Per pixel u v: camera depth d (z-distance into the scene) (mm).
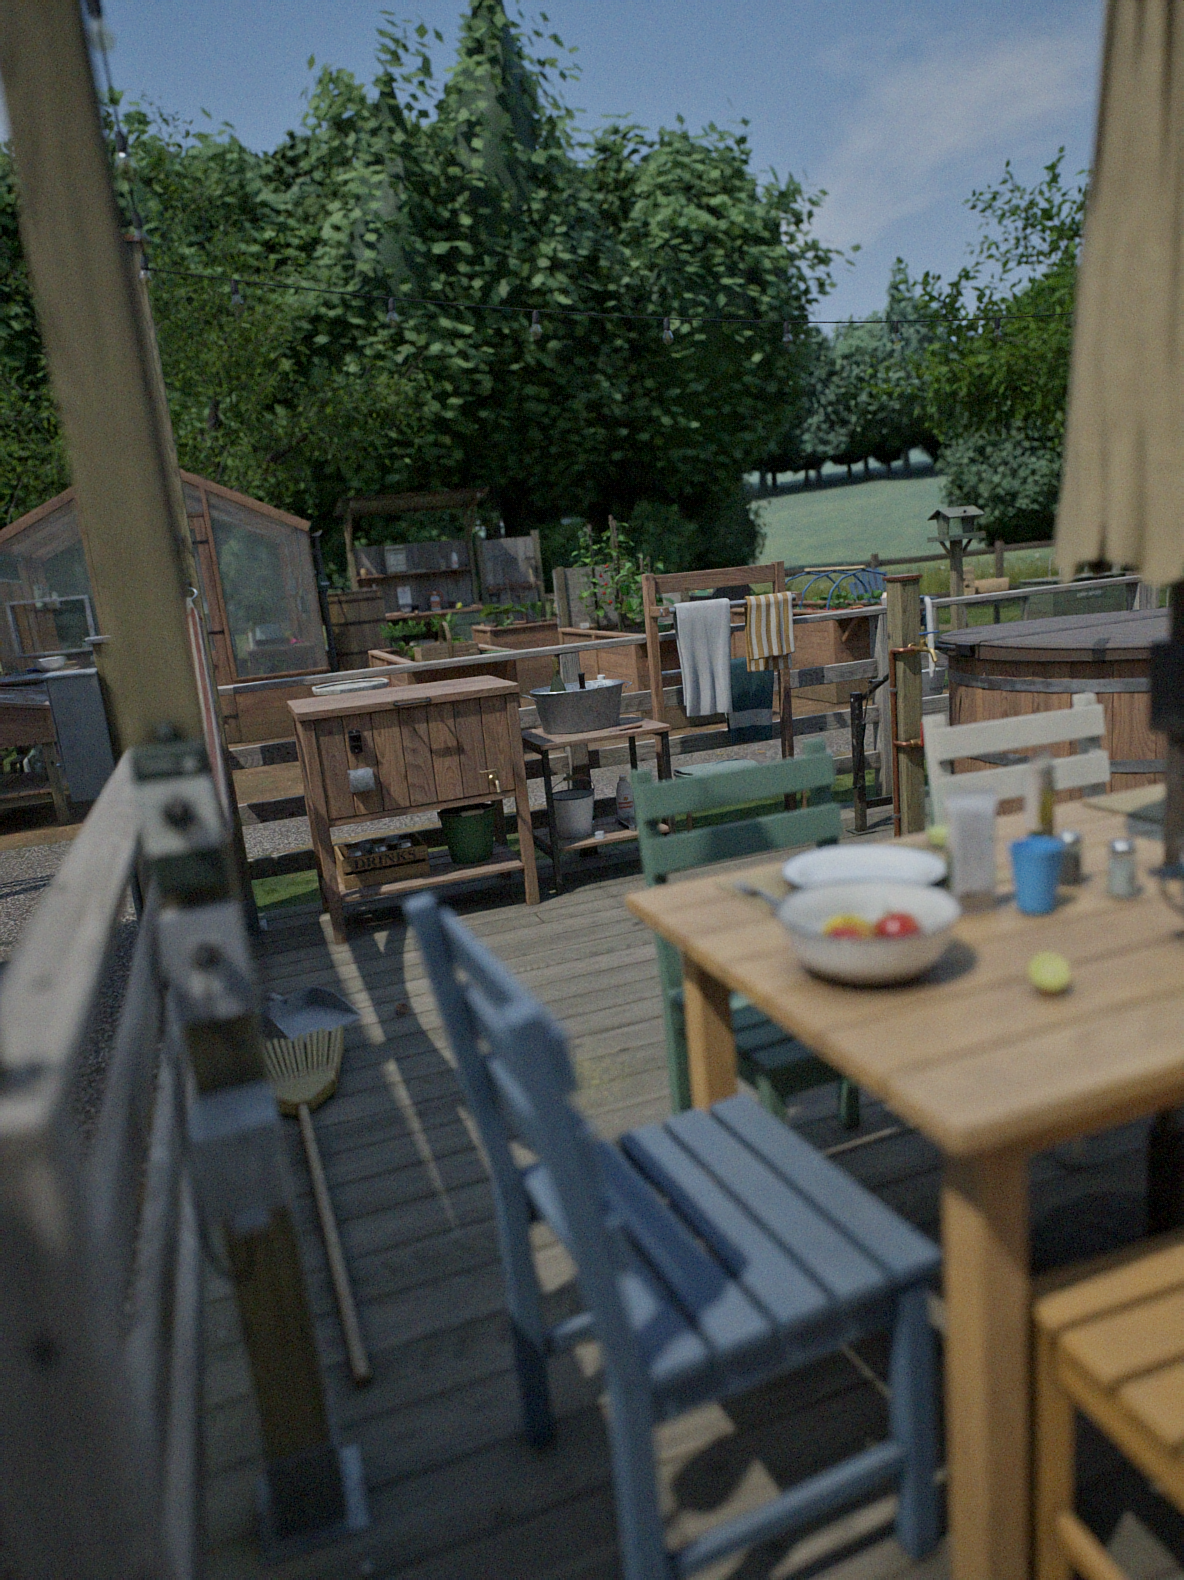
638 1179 1466
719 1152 1511
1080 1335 1110
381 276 34165
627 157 43084
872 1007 1249
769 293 38626
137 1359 1162
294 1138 2526
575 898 4137
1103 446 1418
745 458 45965
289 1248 1382
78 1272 753
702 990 1713
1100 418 1422
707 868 4363
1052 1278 1196
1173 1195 1697
